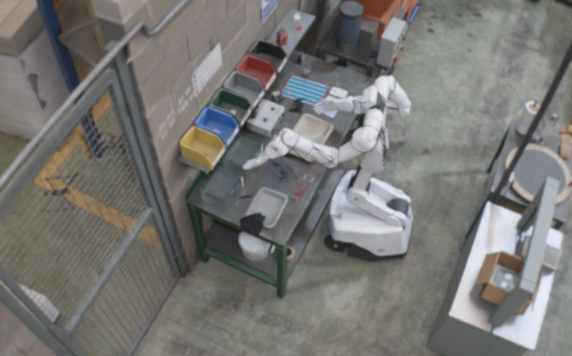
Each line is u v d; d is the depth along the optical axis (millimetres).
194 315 4110
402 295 4222
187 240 3953
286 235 3515
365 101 3257
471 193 4734
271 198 3655
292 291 4231
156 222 3475
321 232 4510
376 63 4262
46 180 4730
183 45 2831
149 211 3324
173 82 2893
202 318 4099
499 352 3458
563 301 4182
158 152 3042
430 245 4457
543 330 4052
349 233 4116
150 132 2880
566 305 4163
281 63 3646
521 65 5623
